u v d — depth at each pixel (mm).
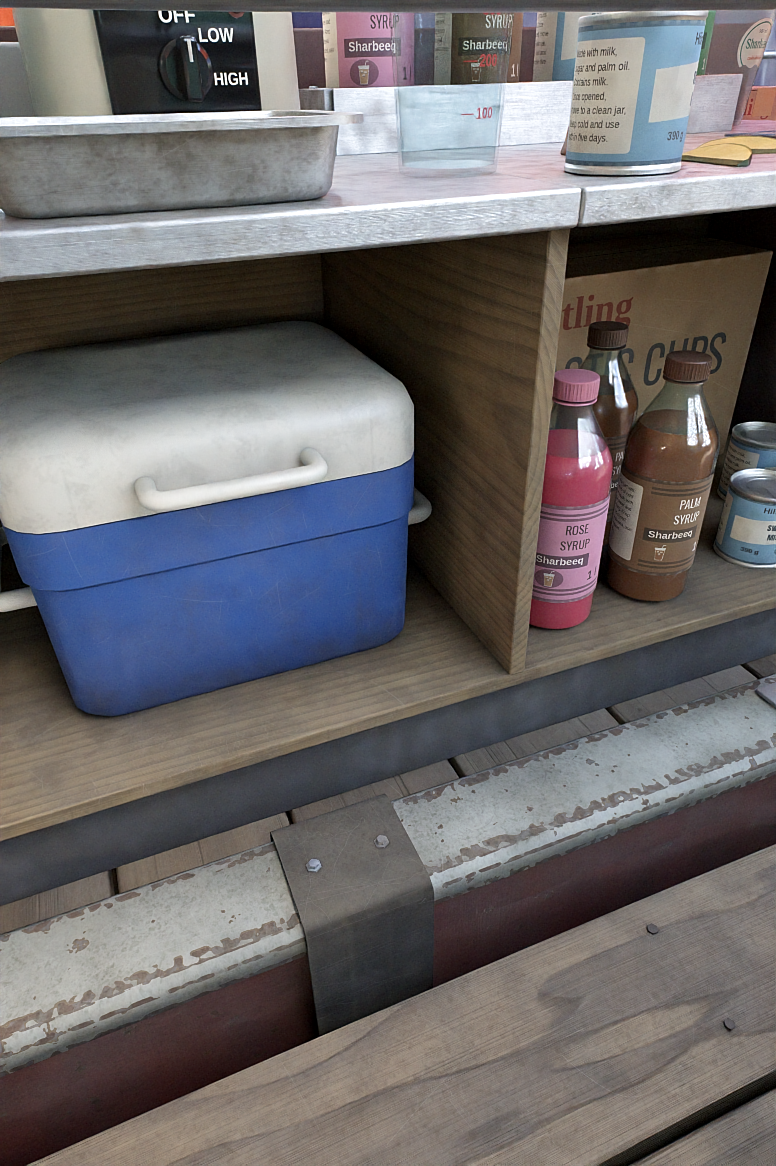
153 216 386
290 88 550
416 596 782
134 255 379
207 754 602
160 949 538
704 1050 523
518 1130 486
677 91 467
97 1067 553
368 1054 525
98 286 826
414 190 456
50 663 704
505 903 656
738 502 792
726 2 366
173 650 618
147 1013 524
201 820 661
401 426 591
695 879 633
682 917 605
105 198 383
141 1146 484
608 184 457
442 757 742
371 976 597
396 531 643
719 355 966
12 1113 541
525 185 463
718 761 673
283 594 630
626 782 655
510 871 610
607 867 691
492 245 541
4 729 632
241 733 621
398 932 581
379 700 650
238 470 553
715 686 831
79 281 817
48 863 620
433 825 621
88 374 631
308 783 689
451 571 742
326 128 402
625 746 690
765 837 774
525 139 747
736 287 922
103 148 370
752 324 961
